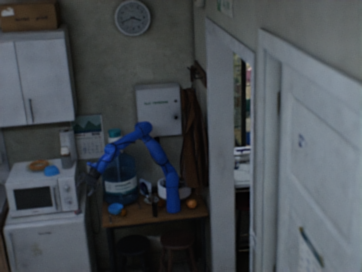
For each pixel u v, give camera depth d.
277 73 1.976
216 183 3.502
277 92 2.004
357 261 1.291
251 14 2.119
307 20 1.515
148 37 3.652
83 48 3.613
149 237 4.236
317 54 1.463
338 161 1.522
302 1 1.540
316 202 1.755
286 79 1.916
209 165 3.480
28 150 3.820
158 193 3.869
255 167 2.285
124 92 3.769
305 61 1.520
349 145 1.456
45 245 3.467
